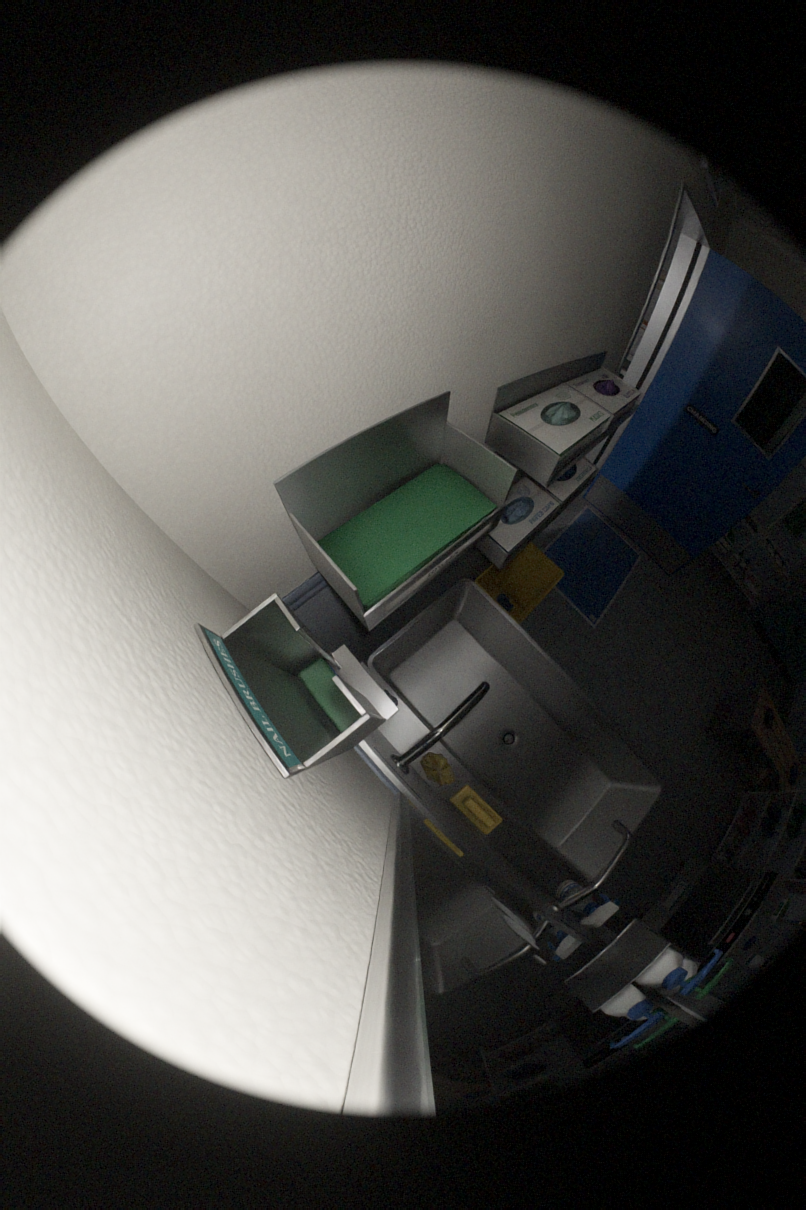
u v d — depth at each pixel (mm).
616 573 1894
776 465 772
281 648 273
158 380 140
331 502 367
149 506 202
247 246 103
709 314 607
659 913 747
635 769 657
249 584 373
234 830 75
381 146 63
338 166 72
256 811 95
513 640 838
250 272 122
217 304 127
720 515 1274
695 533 1507
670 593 1833
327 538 393
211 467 225
